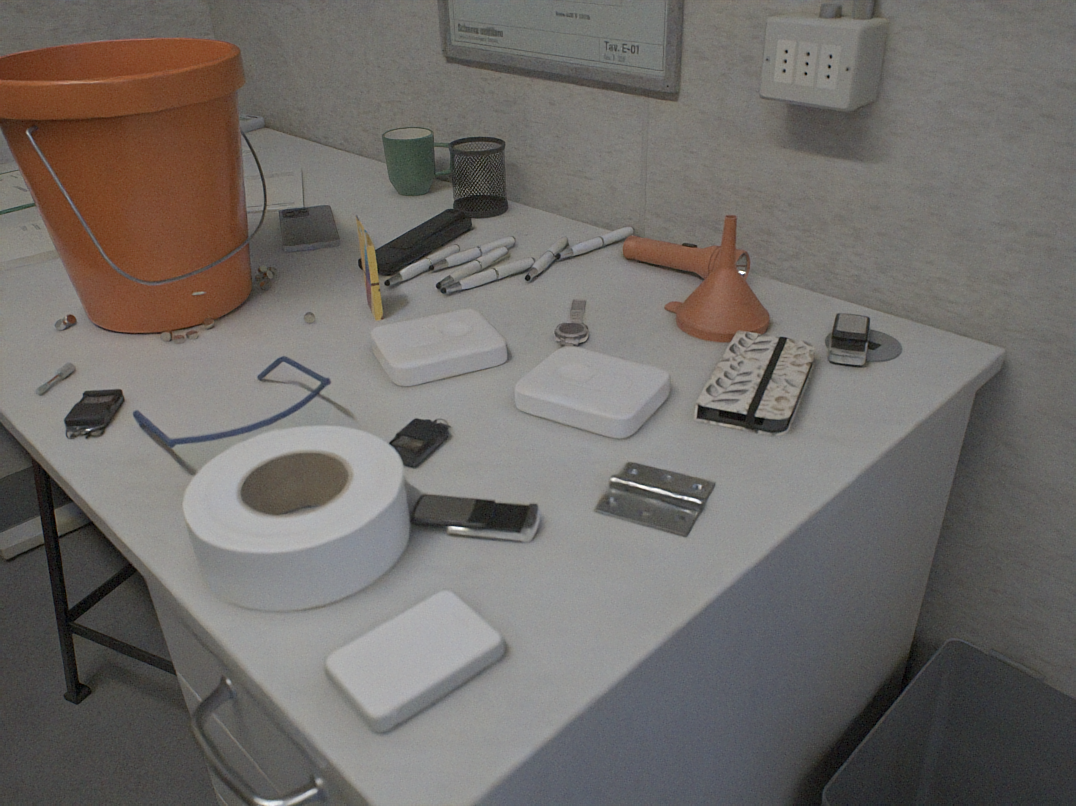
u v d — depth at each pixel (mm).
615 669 559
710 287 946
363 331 987
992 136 858
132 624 1647
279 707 543
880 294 1002
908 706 1026
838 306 1009
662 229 1193
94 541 1859
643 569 638
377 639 566
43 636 1627
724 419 798
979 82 848
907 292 979
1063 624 995
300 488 699
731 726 752
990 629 1064
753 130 1039
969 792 1128
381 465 664
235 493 641
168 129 883
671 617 596
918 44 874
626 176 1203
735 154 1069
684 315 963
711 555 649
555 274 1112
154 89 849
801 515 686
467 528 669
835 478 726
